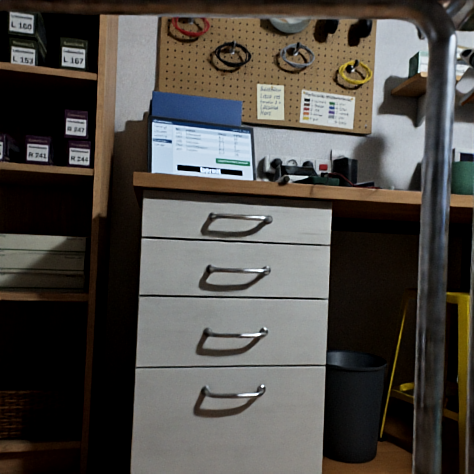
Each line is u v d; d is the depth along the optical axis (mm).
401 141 1790
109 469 1237
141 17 1587
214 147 1388
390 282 1782
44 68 1178
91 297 1198
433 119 436
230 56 1631
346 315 1745
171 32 1588
